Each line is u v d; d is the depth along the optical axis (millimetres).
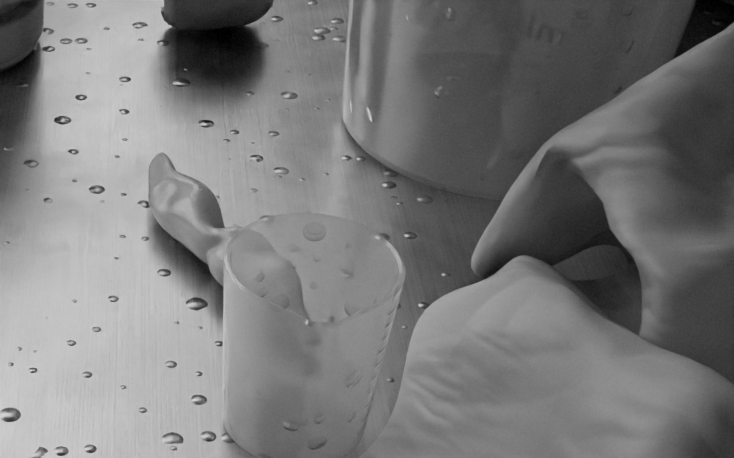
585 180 391
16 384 410
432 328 396
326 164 502
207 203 453
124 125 522
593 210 423
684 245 368
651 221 374
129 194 486
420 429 386
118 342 425
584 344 354
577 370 352
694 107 387
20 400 405
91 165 501
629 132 383
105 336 427
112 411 401
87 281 448
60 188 489
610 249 463
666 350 347
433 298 442
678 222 372
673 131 383
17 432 394
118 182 492
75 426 396
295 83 546
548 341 363
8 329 429
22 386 409
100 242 465
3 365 416
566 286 385
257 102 535
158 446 390
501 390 371
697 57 391
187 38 574
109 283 447
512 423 365
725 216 375
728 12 594
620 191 380
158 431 395
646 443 325
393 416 395
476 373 378
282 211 479
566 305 366
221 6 554
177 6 567
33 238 466
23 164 501
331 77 550
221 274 436
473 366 380
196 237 446
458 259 458
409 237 468
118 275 451
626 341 351
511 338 372
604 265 456
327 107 532
